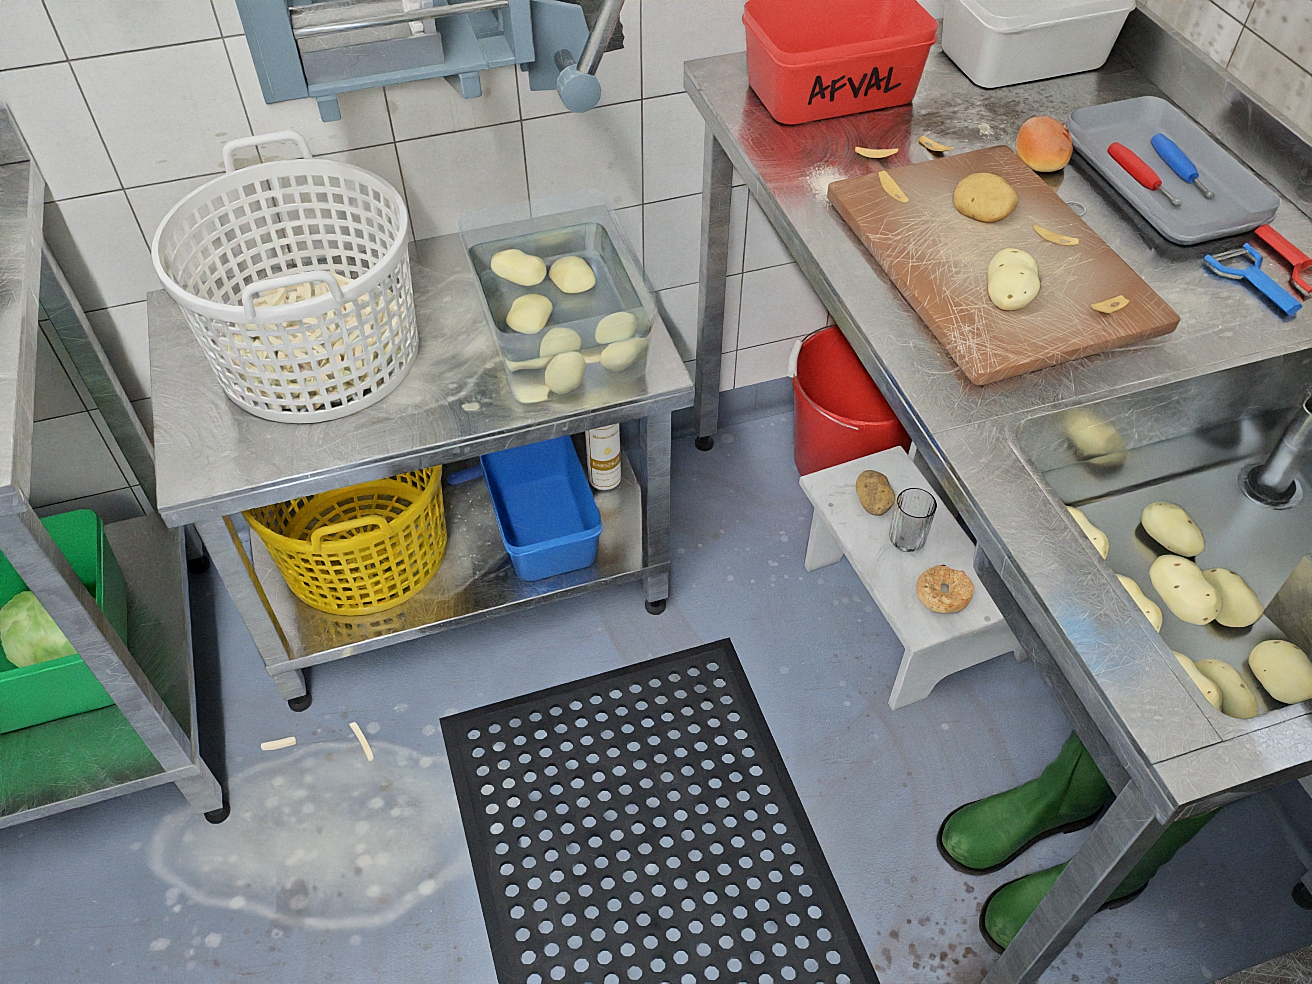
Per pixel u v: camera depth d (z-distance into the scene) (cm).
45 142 154.5
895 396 129.7
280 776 189.5
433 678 201.8
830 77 157.8
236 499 150.6
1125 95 168.3
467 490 209.7
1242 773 96.9
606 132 181.3
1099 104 166.6
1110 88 169.6
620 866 178.3
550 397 159.4
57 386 184.3
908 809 185.6
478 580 196.2
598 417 161.0
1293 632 102.8
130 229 167.9
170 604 188.1
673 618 210.2
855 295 138.2
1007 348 129.0
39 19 142.9
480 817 183.7
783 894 176.4
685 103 181.9
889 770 190.2
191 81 154.6
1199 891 176.7
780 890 176.1
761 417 244.1
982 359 127.8
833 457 218.7
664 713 197.2
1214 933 172.5
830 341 226.1
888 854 180.6
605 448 200.4
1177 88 165.6
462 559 199.2
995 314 132.9
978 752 192.3
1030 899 170.2
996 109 165.8
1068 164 156.5
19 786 166.9
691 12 170.4
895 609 181.4
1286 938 172.0
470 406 159.5
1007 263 131.7
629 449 238.0
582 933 171.6
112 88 152.0
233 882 177.7
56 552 132.1
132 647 182.6
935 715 196.9
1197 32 161.9
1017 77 168.9
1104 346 130.7
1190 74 162.5
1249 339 133.0
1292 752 98.1
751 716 195.7
